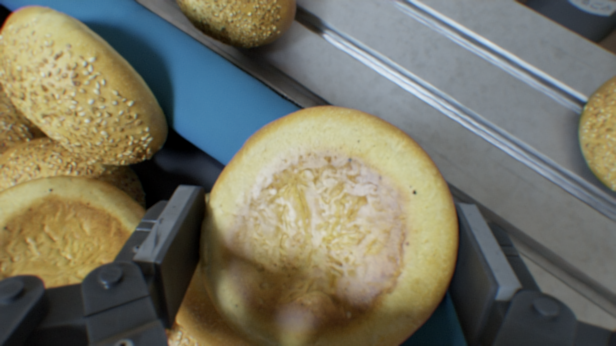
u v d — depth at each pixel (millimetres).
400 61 254
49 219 143
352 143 109
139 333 70
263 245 116
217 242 117
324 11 268
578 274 219
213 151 160
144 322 78
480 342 99
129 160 167
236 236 116
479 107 242
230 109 156
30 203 141
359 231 109
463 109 244
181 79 161
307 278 112
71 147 154
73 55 133
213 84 159
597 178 225
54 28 134
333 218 111
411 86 262
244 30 227
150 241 101
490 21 253
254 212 115
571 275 227
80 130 143
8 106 198
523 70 249
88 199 151
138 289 85
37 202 143
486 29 252
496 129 239
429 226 105
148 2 285
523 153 241
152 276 96
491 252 101
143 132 153
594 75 238
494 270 95
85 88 135
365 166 108
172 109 163
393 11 262
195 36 275
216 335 130
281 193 115
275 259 114
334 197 111
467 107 243
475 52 262
